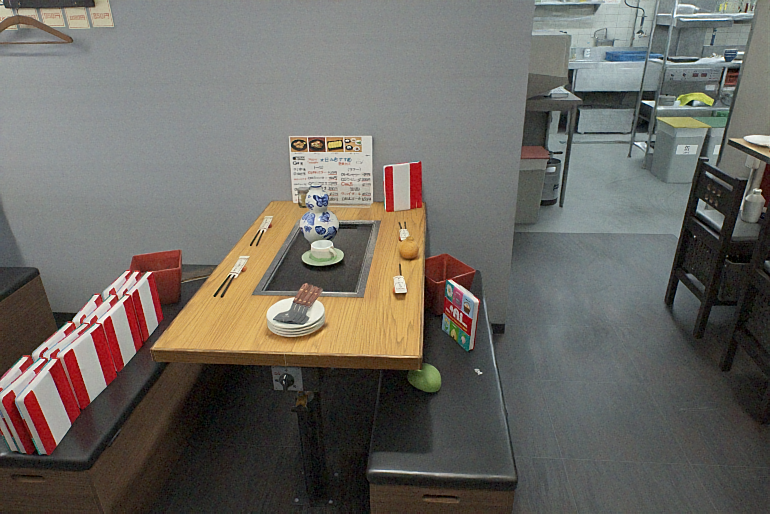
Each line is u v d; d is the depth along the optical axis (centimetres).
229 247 258.3
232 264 184.9
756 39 285.3
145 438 172.8
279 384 142.7
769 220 206.2
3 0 215.4
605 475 186.7
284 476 188.8
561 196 426.4
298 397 157.1
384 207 229.5
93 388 162.0
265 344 140.7
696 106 503.6
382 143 230.6
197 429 210.6
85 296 277.1
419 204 232.0
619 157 564.3
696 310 284.5
